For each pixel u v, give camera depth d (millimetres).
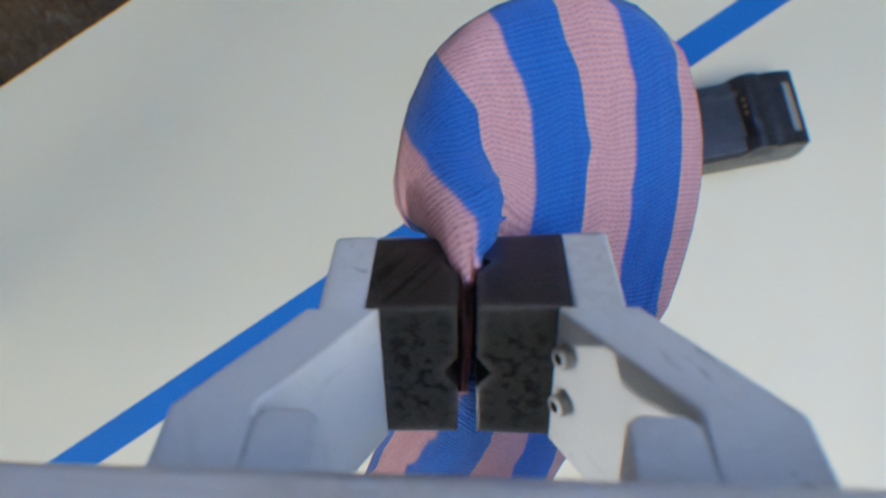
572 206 105
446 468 114
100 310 617
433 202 91
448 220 88
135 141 638
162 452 67
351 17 633
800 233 561
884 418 534
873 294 548
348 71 626
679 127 113
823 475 58
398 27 627
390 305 83
